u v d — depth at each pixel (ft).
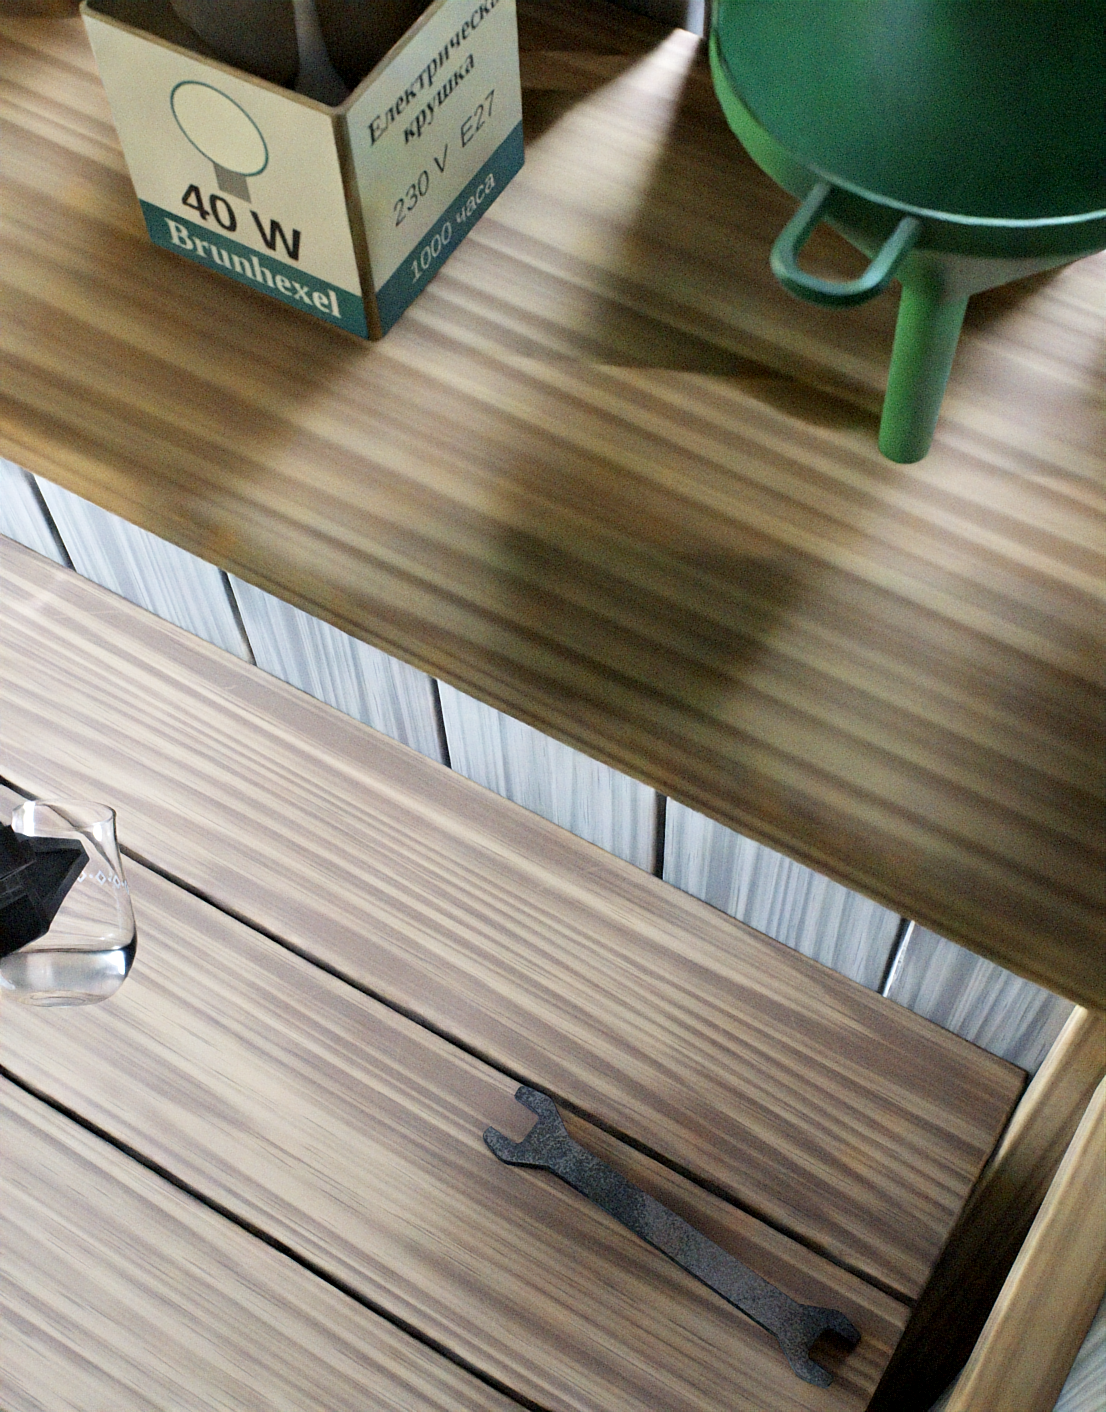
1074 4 1.186
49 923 2.429
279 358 1.486
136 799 3.311
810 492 1.399
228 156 1.392
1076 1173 2.254
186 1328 2.852
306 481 1.425
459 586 1.371
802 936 3.070
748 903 3.084
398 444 1.438
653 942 3.134
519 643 1.344
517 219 1.550
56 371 1.490
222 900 3.210
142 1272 2.897
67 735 3.382
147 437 1.452
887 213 1.013
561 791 3.131
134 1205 2.950
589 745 1.346
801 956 3.110
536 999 3.092
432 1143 2.979
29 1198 2.963
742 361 1.465
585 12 1.672
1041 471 1.400
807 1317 2.799
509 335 1.488
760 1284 2.826
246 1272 2.890
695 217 1.543
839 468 1.409
